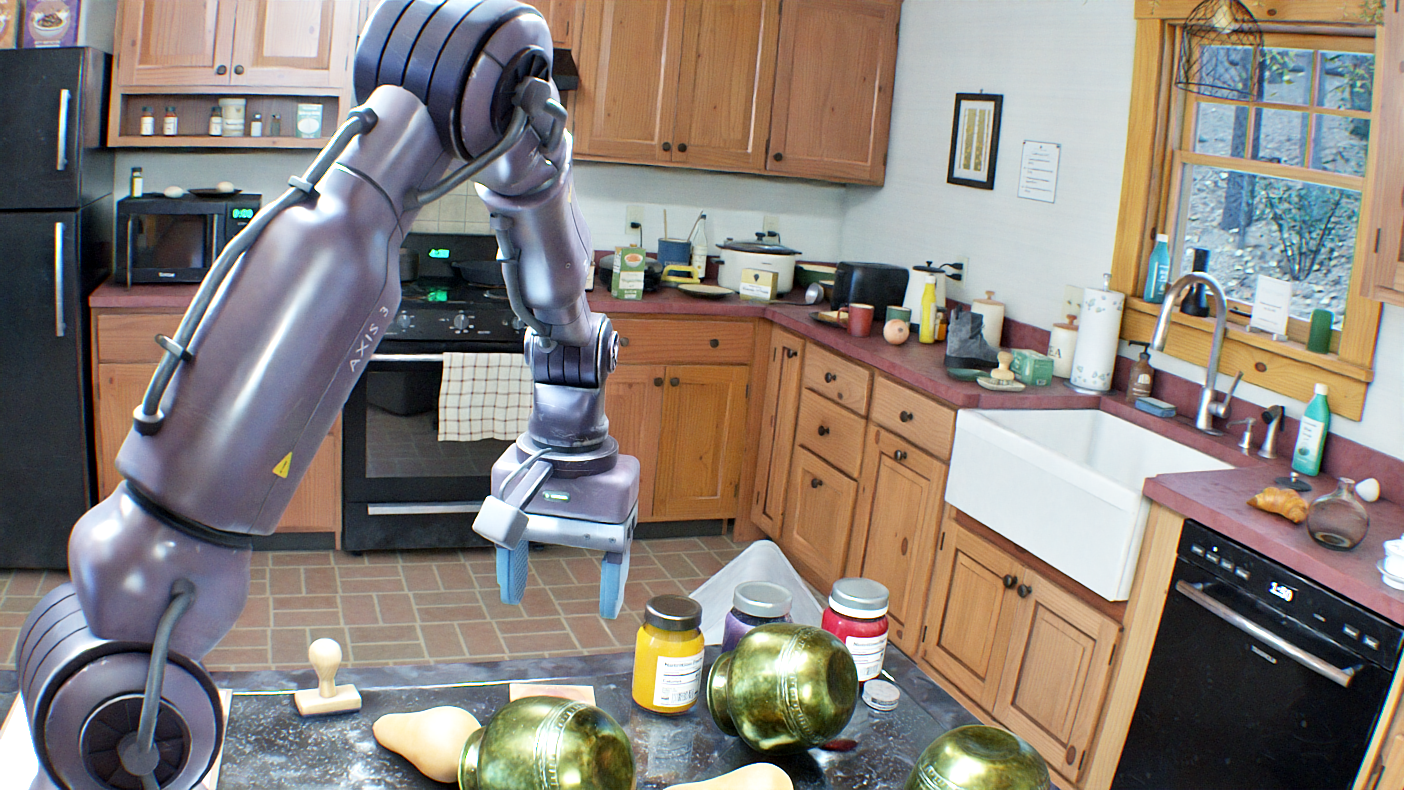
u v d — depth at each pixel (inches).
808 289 158.29
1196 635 77.36
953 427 111.03
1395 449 81.92
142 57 123.38
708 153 154.65
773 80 155.85
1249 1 94.55
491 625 126.72
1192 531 78.21
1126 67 114.75
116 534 14.27
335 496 138.17
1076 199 124.94
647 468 152.26
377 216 15.98
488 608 131.18
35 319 111.94
